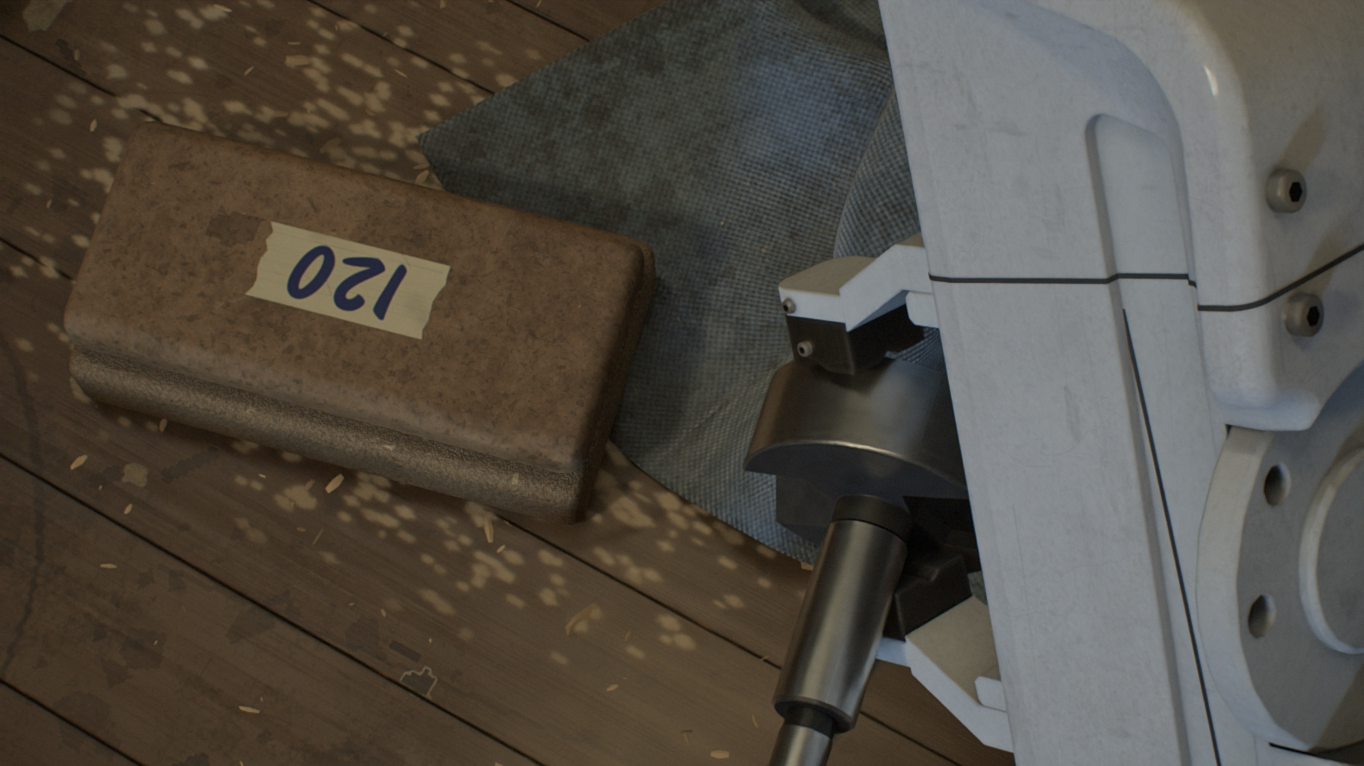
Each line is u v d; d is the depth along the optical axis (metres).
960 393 0.431
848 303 0.456
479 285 0.564
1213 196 0.365
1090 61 0.382
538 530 0.583
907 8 0.407
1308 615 0.396
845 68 0.599
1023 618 0.438
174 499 0.586
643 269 0.571
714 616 0.576
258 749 0.568
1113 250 0.399
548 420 0.554
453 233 0.567
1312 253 0.374
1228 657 0.388
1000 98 0.401
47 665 0.574
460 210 0.569
